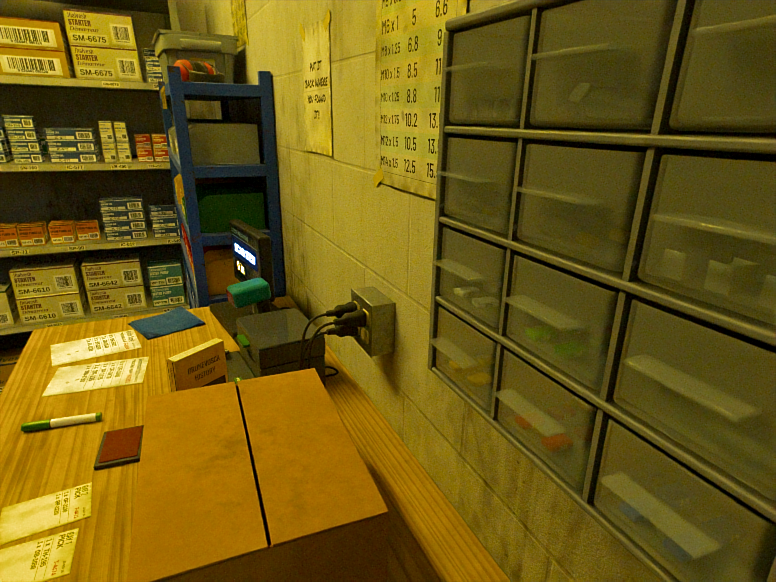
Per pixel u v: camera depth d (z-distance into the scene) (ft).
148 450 2.198
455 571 2.312
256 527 1.803
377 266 3.246
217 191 5.814
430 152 2.415
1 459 3.027
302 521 1.831
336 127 3.602
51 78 7.233
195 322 4.894
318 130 3.967
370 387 3.680
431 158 2.414
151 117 9.149
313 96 3.961
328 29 3.467
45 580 2.259
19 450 3.105
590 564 1.805
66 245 7.968
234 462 2.128
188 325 4.856
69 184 8.971
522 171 1.084
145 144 8.305
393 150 2.781
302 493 1.962
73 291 8.293
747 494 0.726
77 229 8.180
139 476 2.045
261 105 5.181
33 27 7.079
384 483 2.844
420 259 2.681
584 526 1.805
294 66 4.359
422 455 2.997
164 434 2.304
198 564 1.660
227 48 6.029
